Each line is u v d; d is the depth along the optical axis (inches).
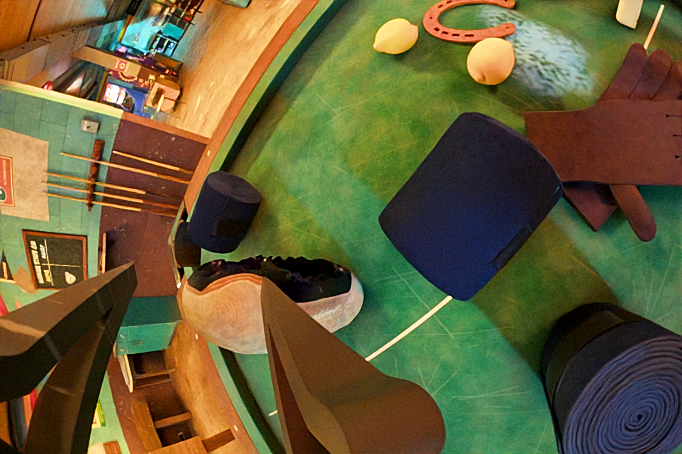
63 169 41.55
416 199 6.78
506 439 6.79
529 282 7.73
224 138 20.66
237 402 16.06
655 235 4.44
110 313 2.22
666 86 3.29
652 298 4.25
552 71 7.20
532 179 5.00
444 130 10.47
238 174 21.00
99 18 118.16
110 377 92.82
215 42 131.76
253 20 97.69
